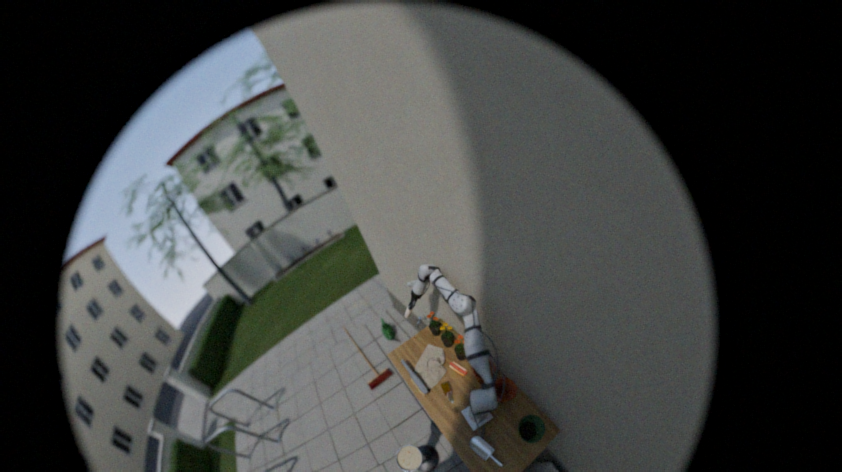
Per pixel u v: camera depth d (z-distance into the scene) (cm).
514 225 44.0
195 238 368.8
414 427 171.5
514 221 43.1
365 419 194.2
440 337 128.7
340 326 310.6
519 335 71.4
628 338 24.2
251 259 583.3
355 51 20.3
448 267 92.8
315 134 105.6
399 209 95.8
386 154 68.0
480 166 39.1
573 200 23.7
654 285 13.1
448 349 120.5
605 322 30.6
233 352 420.0
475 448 78.0
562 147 17.1
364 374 233.2
